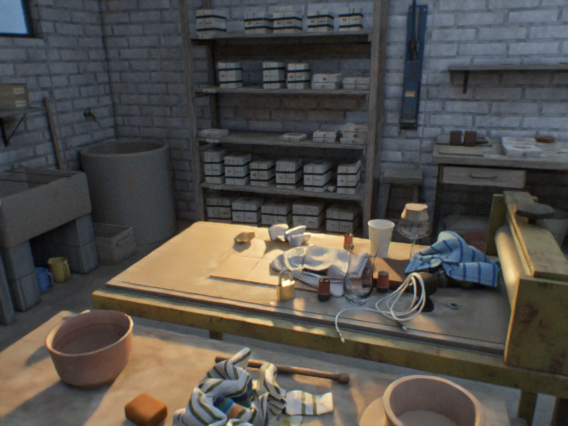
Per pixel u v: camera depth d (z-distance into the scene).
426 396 0.859
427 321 1.109
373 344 1.047
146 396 0.893
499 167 2.628
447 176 2.707
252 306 1.189
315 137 3.254
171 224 3.901
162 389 0.955
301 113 3.579
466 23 3.034
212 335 1.954
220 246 1.560
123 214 3.600
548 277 0.897
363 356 1.066
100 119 3.974
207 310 1.193
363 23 3.235
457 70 3.142
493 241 1.465
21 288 2.727
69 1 3.534
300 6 3.331
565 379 0.931
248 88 3.318
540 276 0.901
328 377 0.962
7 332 2.559
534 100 3.054
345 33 2.904
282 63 3.274
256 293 1.249
